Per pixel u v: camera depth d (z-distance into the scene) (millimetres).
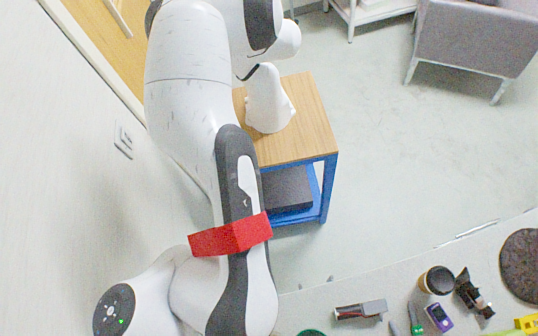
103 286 467
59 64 520
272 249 1600
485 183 1392
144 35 1160
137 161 764
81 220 469
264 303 272
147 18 379
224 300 263
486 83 1675
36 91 437
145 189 762
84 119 565
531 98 1514
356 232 1507
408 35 2082
